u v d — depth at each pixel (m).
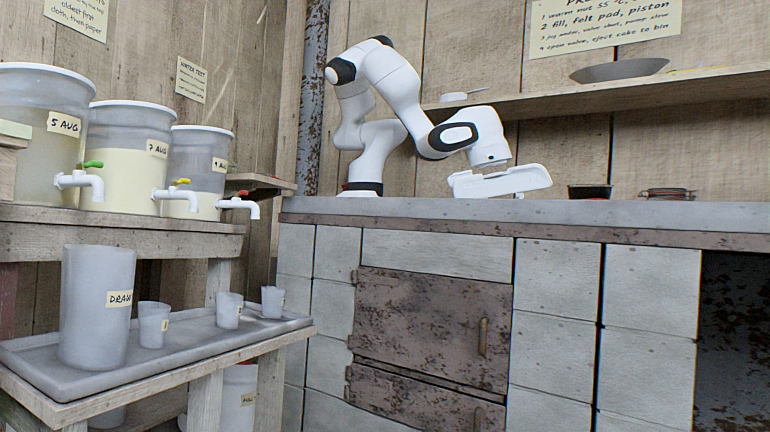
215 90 1.760
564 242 0.979
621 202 0.917
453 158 1.622
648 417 0.873
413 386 1.169
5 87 0.880
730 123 1.163
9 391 0.577
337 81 1.406
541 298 1.001
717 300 1.132
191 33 1.631
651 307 0.880
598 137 1.345
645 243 0.889
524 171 1.112
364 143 1.540
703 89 1.102
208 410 0.740
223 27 1.783
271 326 0.905
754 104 1.137
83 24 1.249
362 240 1.320
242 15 1.888
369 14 1.885
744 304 1.101
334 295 1.352
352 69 1.351
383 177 1.798
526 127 1.473
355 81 1.454
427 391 1.145
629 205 0.909
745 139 1.144
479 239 1.093
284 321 1.045
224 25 1.788
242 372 1.324
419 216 1.194
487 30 1.571
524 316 1.020
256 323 0.999
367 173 1.519
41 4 1.152
